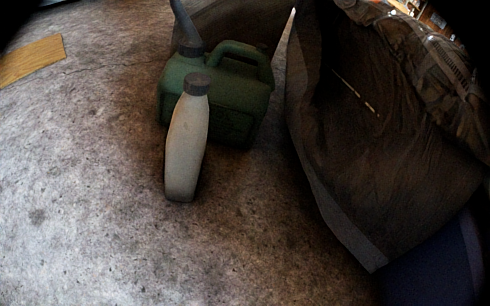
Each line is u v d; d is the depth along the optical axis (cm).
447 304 22.5
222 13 48.4
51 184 38.6
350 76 48.6
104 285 32.9
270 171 53.8
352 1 41.4
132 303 32.8
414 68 27.4
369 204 31.2
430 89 24.4
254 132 50.3
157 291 35.0
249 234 44.5
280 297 39.3
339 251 47.2
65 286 30.4
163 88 43.9
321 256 45.6
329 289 42.1
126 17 87.0
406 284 33.8
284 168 55.4
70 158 42.7
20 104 46.1
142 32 78.8
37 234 32.9
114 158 45.6
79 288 31.1
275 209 48.8
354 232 37.3
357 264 46.5
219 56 42.2
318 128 42.0
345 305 40.8
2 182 34.5
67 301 29.2
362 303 41.7
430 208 23.3
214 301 36.5
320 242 47.3
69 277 31.4
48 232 33.9
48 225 34.5
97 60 62.8
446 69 20.7
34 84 51.3
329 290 41.9
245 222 45.6
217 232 43.2
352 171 33.9
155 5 102.6
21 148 40.0
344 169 35.0
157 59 68.6
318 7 51.7
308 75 49.4
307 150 41.4
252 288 39.1
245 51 40.7
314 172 41.2
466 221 19.5
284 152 58.2
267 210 48.2
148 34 78.4
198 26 51.4
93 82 56.5
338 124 44.4
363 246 36.8
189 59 42.6
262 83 44.9
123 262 35.9
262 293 39.0
